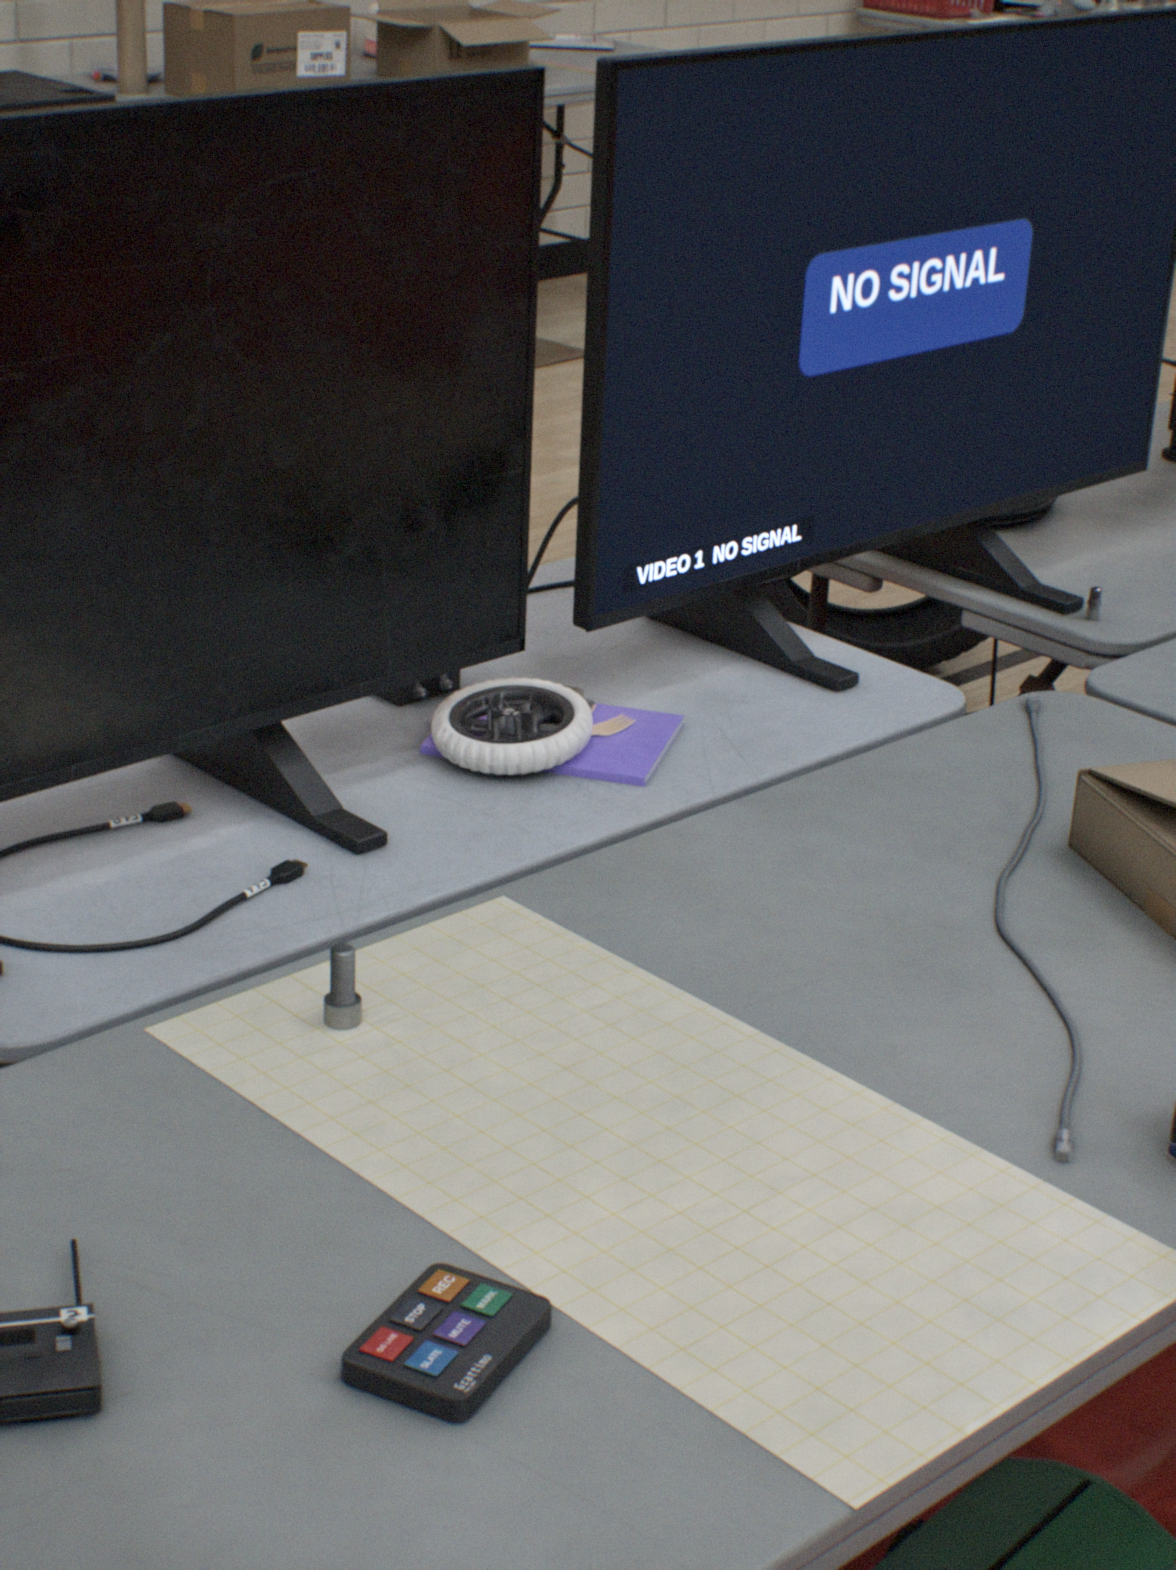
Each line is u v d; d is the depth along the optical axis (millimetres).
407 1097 1909
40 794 2383
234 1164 1817
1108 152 2916
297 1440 1540
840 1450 1552
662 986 2087
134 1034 1980
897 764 2535
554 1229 1757
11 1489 1488
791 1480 1526
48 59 6312
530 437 2424
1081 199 2910
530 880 2259
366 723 2574
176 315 2100
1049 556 3159
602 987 2081
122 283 2053
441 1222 1759
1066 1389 1643
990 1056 2006
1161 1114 1935
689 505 2616
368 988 2062
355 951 1987
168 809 2338
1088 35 2820
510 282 2344
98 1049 1957
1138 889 2258
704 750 2547
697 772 2496
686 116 2431
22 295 1993
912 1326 1672
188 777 2433
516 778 2464
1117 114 2904
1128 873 2273
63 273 2012
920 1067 1985
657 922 2194
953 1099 1942
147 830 2320
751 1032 2023
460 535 2405
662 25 7754
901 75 2626
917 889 2276
